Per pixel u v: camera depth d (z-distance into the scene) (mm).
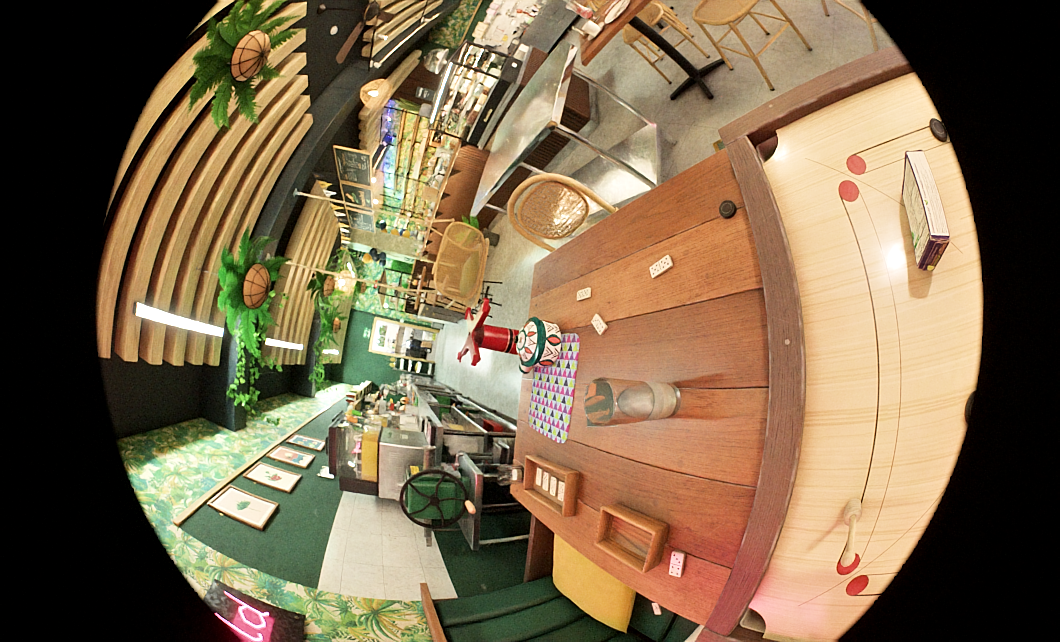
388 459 1363
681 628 316
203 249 846
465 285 2806
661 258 468
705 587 200
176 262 565
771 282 225
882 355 104
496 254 4232
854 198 136
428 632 430
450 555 1009
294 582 356
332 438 1220
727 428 290
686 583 228
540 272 910
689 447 333
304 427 2198
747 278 311
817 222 185
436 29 4243
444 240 2494
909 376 69
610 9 828
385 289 4905
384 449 1367
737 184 332
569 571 628
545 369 745
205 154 604
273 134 1305
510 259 3568
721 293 347
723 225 355
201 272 930
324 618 274
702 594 196
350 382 6719
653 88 1570
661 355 428
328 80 1936
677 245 438
